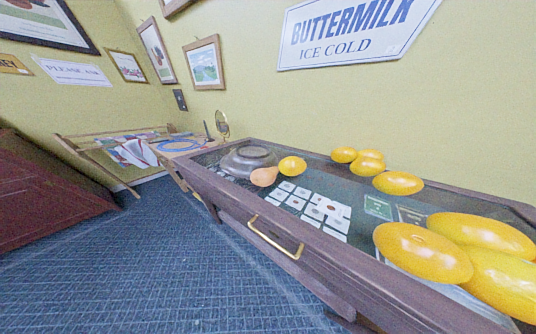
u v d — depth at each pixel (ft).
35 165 2.040
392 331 0.637
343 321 1.539
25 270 2.261
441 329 0.398
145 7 2.079
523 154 0.881
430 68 0.893
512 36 0.691
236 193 0.920
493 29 0.707
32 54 2.150
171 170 3.415
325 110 1.436
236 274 2.322
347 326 1.462
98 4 2.351
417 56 0.895
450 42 0.798
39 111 2.462
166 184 4.614
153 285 2.145
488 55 0.755
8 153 1.817
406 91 1.017
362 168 1.127
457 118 0.951
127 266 2.369
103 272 2.276
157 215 3.404
